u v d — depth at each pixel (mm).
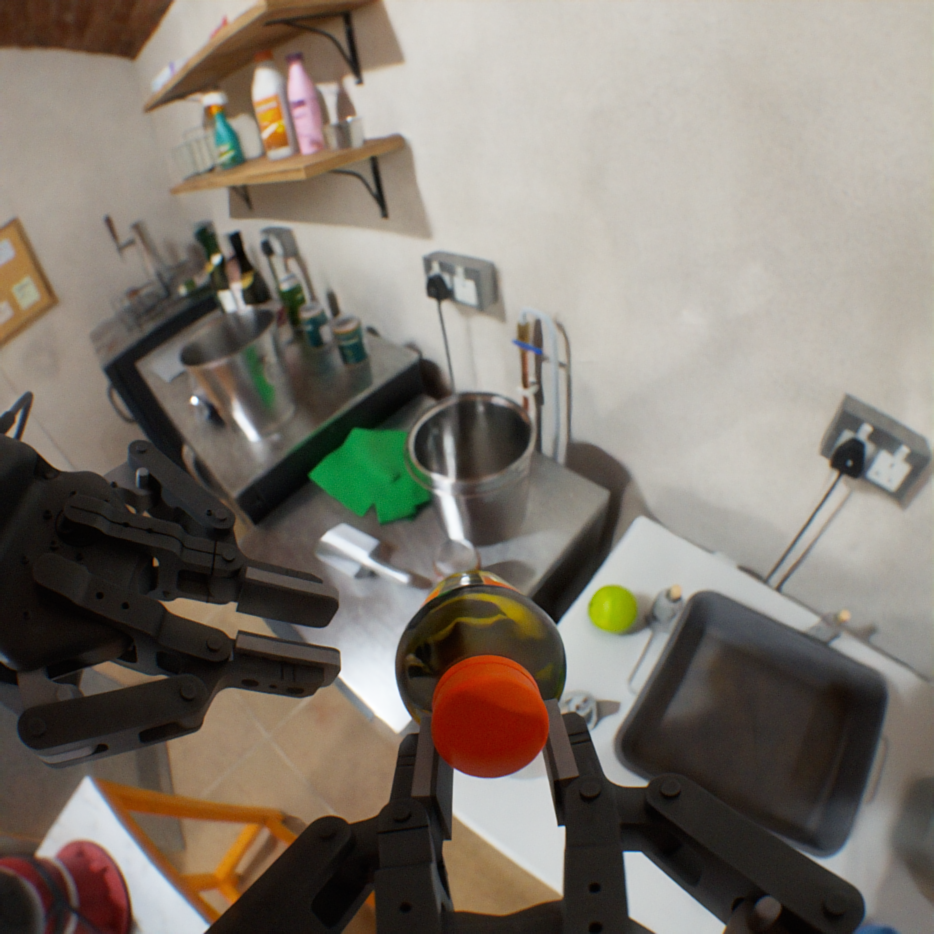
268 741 1246
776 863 51
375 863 80
